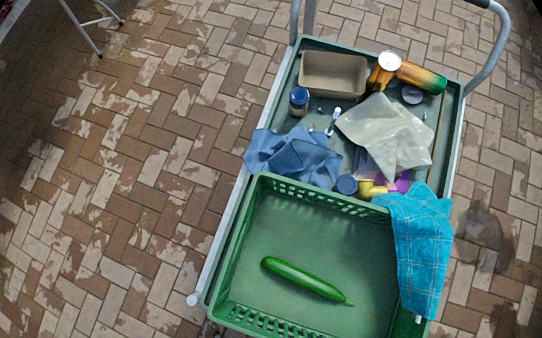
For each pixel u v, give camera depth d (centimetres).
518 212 133.0
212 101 157.8
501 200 135.2
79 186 150.8
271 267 62.3
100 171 151.8
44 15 185.6
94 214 146.2
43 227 146.2
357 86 75.2
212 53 165.2
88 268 139.4
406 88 73.3
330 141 72.5
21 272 140.7
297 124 74.1
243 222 53.4
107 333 131.2
